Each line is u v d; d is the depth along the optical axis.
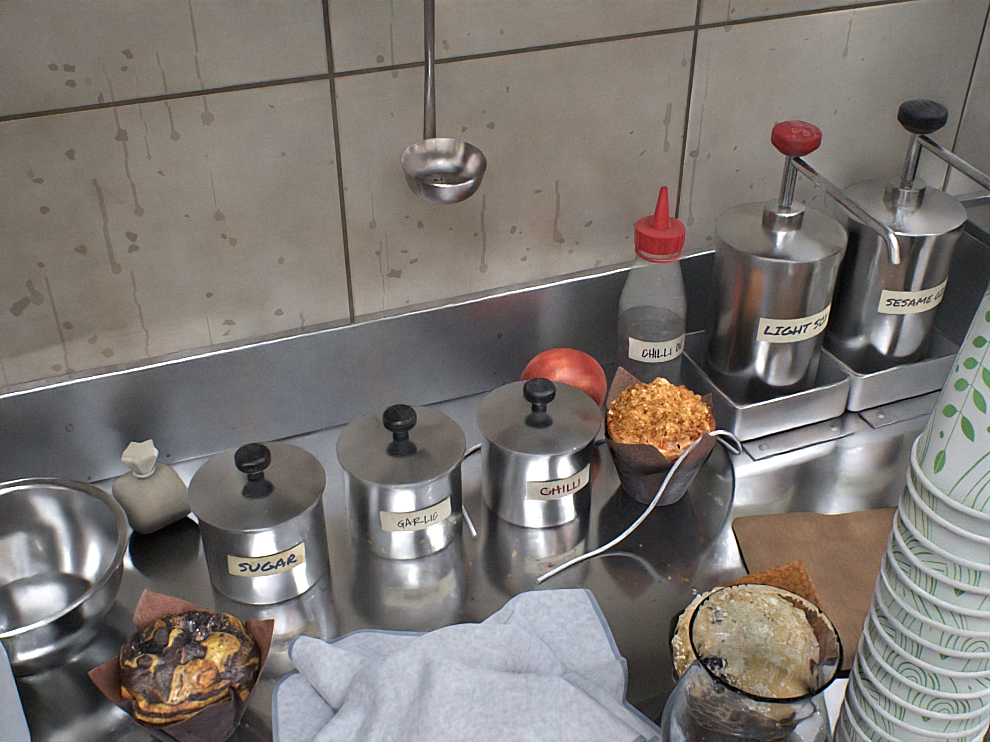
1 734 0.612
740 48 0.922
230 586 0.777
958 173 1.096
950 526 0.541
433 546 0.820
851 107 1.000
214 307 0.869
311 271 0.884
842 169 1.036
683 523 0.853
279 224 0.852
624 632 0.763
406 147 0.857
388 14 0.795
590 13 0.854
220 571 0.774
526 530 0.847
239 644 0.670
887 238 0.772
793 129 0.840
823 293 0.888
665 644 0.754
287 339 0.888
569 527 0.850
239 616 0.775
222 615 0.698
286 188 0.838
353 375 0.930
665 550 0.829
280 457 0.791
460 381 0.977
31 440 0.850
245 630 0.694
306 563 0.780
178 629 0.669
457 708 0.658
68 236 0.795
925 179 1.084
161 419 0.884
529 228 0.940
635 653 0.748
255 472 0.754
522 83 0.865
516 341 0.976
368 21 0.792
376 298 0.921
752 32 0.918
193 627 0.685
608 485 0.890
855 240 0.924
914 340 0.958
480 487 0.888
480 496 0.879
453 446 0.806
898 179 0.926
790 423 0.941
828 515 0.859
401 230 0.895
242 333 0.891
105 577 0.709
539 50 0.857
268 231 0.851
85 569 0.800
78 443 0.867
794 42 0.939
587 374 0.906
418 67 0.826
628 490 0.868
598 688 0.692
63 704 0.713
